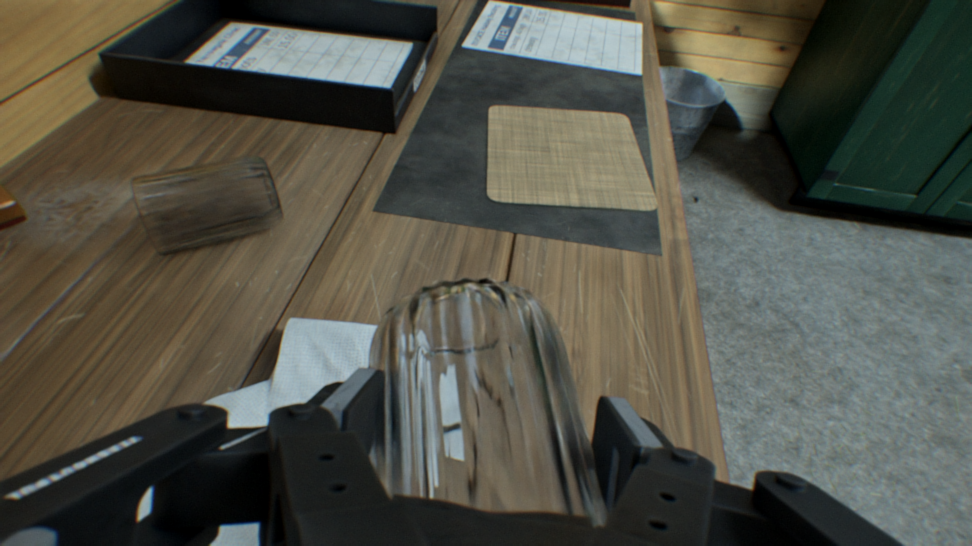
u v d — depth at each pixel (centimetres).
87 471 7.3
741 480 111.7
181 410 9.4
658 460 10.1
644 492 7.6
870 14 151.3
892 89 142.9
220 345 38.2
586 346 40.4
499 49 77.4
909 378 133.9
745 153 204.9
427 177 54.1
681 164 196.1
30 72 52.5
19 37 50.9
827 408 125.8
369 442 13.7
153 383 35.6
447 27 81.9
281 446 7.7
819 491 9.6
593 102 68.0
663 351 40.6
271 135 57.6
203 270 43.1
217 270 43.2
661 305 44.0
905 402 128.6
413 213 50.0
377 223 48.7
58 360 36.4
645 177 56.7
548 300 43.5
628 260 47.6
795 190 180.4
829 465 115.5
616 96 69.7
